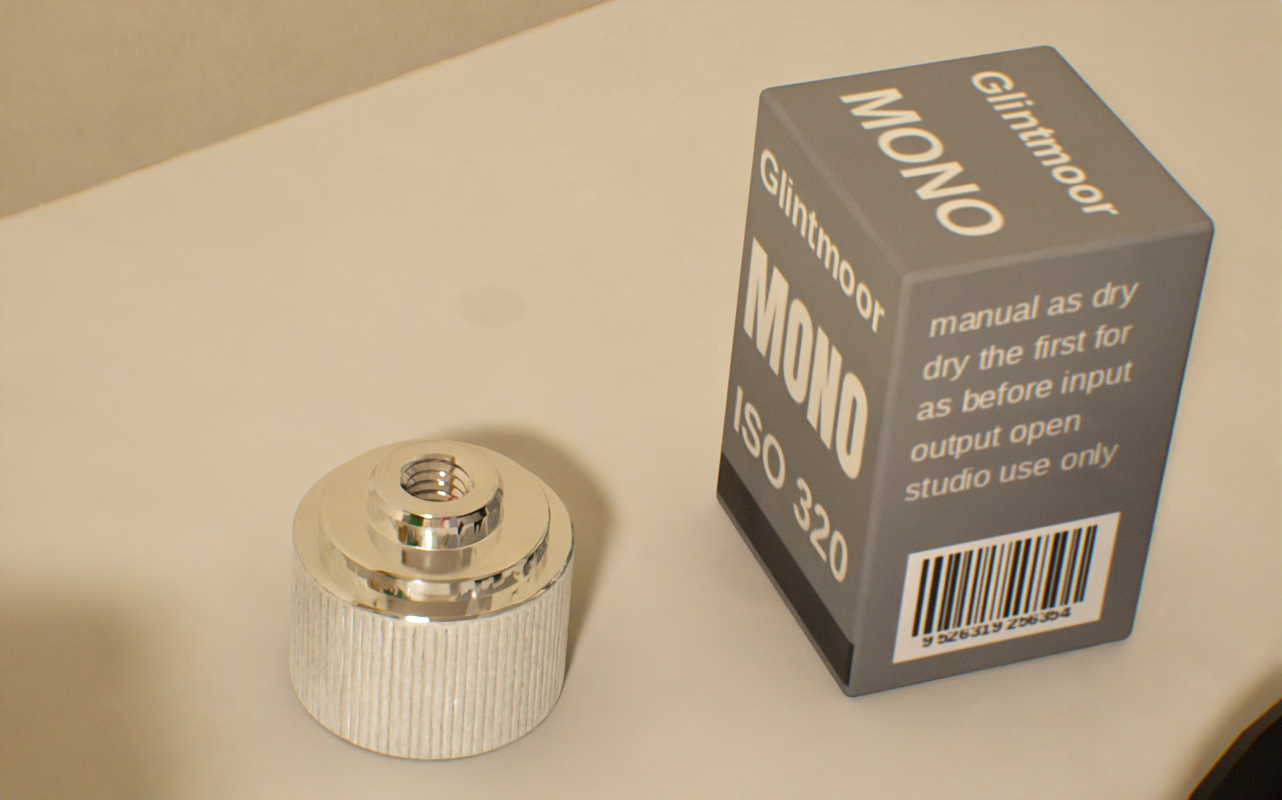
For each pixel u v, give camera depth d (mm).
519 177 493
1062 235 381
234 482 433
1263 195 502
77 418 441
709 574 425
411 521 386
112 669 404
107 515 426
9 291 462
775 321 408
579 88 513
